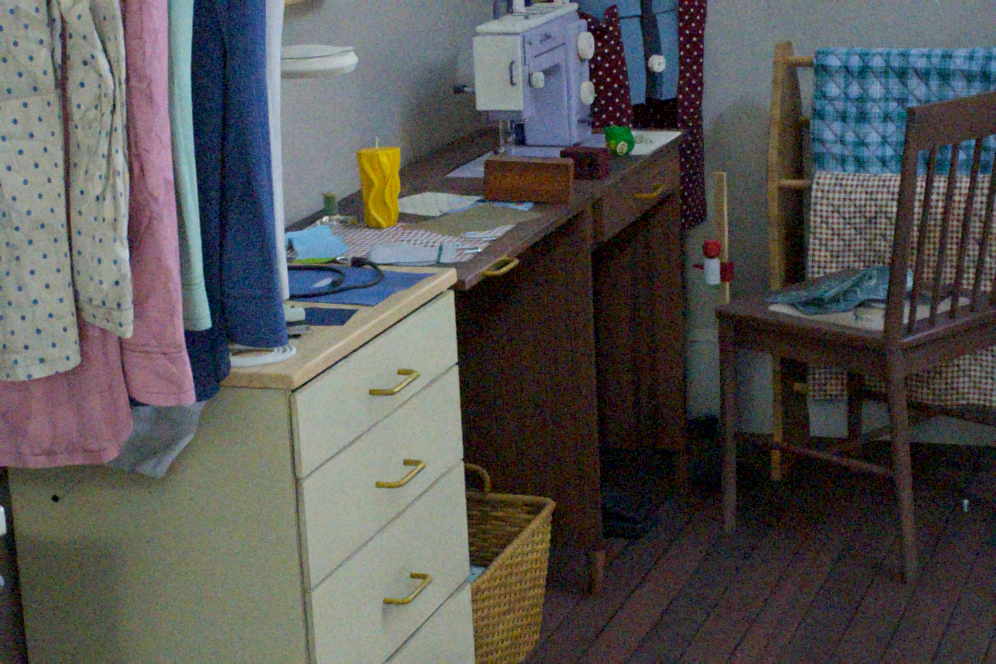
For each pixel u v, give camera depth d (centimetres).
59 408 246.6
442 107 457.9
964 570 423.0
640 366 469.6
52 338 234.6
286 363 290.7
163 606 301.9
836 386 472.7
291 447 289.6
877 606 408.2
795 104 478.2
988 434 492.8
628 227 462.8
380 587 316.0
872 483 473.8
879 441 501.0
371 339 342.1
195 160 258.5
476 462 421.0
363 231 376.8
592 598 419.0
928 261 456.9
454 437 340.9
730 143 498.0
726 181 500.5
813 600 412.7
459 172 423.8
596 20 465.6
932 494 465.1
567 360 409.6
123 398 241.7
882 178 459.0
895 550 435.0
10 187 231.1
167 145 235.8
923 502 460.7
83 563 304.5
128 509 299.9
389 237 371.2
